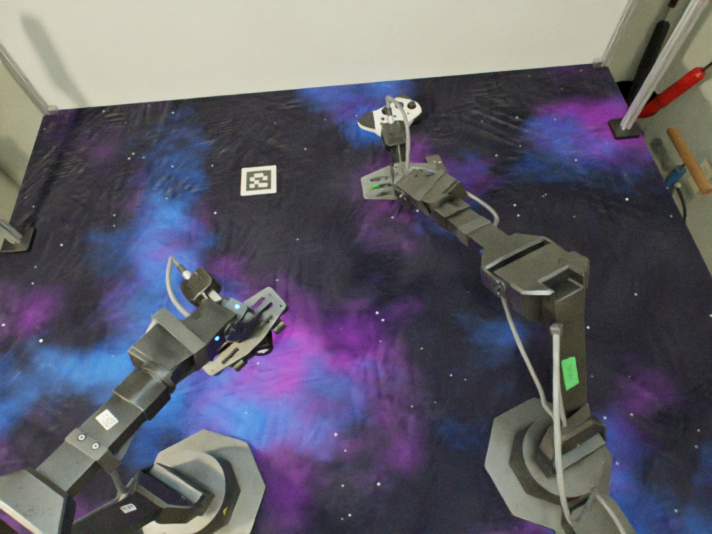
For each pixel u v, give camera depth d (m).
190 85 1.264
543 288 0.549
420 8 1.134
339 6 1.113
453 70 1.295
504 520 0.796
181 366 0.557
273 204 1.120
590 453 0.710
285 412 0.891
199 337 0.571
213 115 1.264
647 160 1.147
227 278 1.030
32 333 0.984
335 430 0.873
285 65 1.236
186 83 1.257
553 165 1.149
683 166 1.488
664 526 0.785
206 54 1.189
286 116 1.254
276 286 1.017
